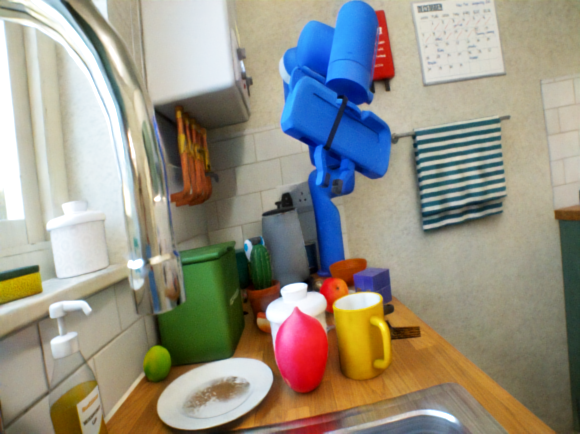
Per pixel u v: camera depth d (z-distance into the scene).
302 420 0.395
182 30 0.831
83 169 0.654
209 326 0.623
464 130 1.251
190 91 0.837
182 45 0.832
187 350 0.628
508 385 1.362
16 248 0.491
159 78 0.835
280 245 0.967
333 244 1.121
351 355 0.464
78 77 0.649
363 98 0.514
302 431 0.377
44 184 0.593
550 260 1.342
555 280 1.344
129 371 0.565
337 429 0.367
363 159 0.505
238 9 1.328
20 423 0.314
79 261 0.525
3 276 0.353
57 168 0.623
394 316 0.664
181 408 0.464
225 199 1.344
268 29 1.330
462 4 1.304
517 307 1.350
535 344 1.354
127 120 0.129
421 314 1.357
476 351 1.359
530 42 1.313
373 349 0.457
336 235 1.124
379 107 1.333
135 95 0.131
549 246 1.340
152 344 0.682
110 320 0.529
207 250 0.686
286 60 0.808
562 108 1.311
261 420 0.419
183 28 0.830
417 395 0.388
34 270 0.386
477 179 1.248
